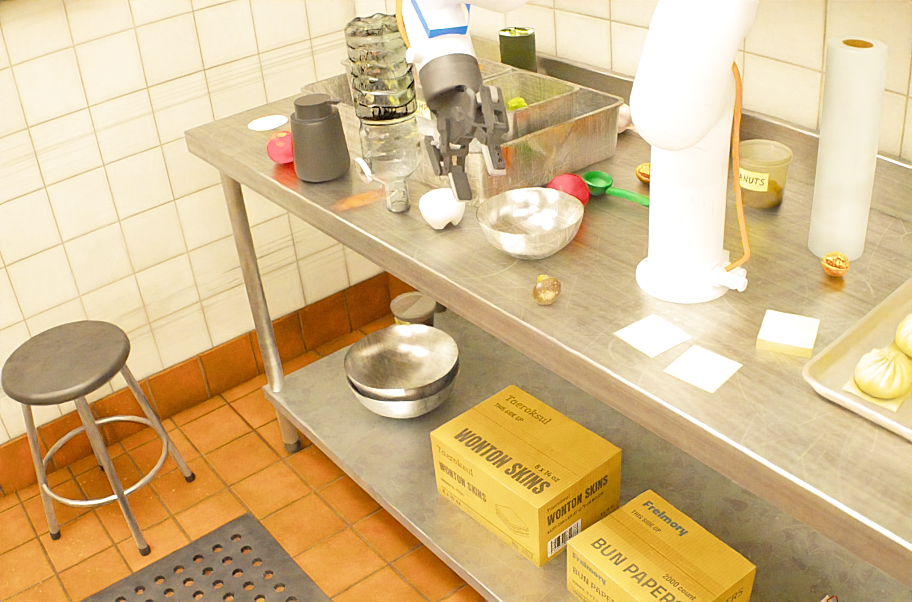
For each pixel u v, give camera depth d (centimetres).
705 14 85.7
